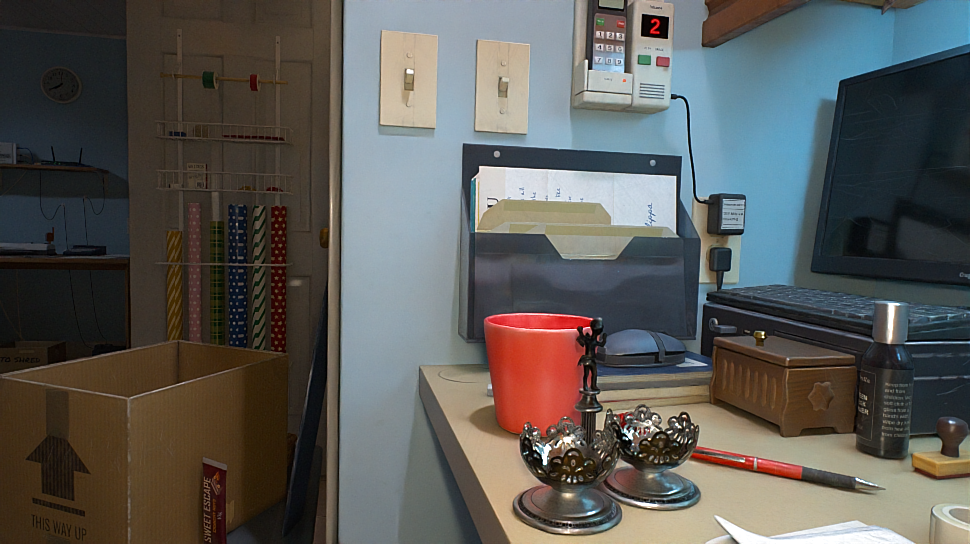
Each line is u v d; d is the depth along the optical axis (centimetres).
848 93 83.6
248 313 234.4
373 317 78.6
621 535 36.4
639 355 69.4
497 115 79.7
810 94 90.3
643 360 69.0
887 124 77.1
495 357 53.7
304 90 232.3
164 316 230.1
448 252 80.2
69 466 91.9
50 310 443.5
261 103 230.3
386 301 78.9
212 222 223.6
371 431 79.7
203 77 217.4
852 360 56.4
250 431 112.1
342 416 78.7
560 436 42.3
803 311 65.7
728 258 86.7
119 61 441.4
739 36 87.1
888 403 49.9
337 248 85.2
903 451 50.2
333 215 84.7
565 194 81.9
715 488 43.5
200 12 224.8
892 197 75.2
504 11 79.4
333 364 86.2
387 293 78.8
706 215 87.4
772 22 88.1
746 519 38.9
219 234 224.5
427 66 77.2
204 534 100.0
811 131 90.8
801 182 91.1
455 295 80.8
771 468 46.0
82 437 90.7
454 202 79.8
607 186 83.3
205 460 99.8
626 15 78.9
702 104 86.6
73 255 423.0
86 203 443.5
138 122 223.5
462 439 52.3
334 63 83.3
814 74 90.2
